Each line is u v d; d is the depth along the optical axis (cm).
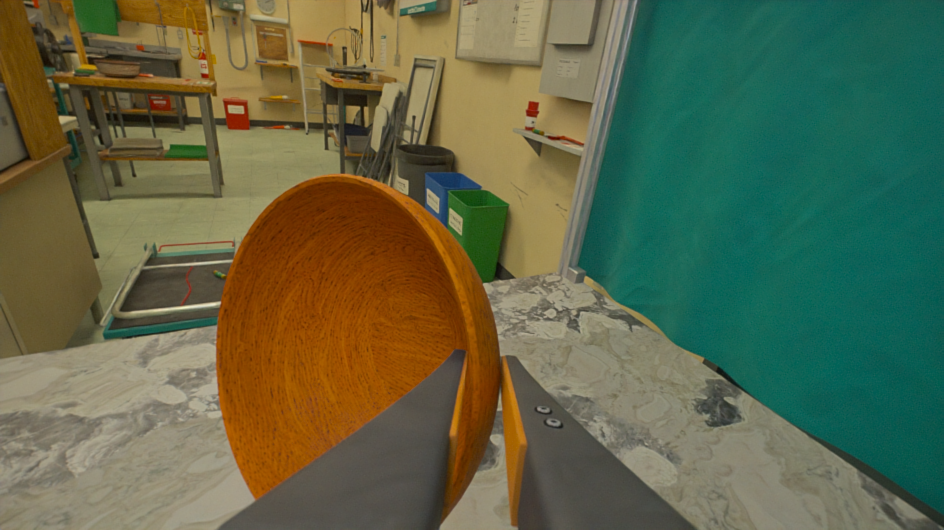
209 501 38.8
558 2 165.1
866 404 50.3
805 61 51.6
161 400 48.8
